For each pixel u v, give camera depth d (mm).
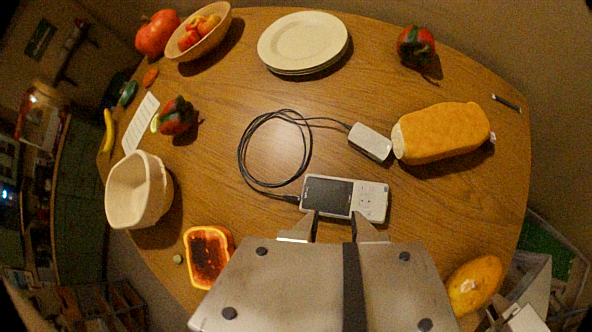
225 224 295
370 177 266
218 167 325
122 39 1166
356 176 271
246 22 429
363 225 121
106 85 1248
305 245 94
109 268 1277
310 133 296
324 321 51
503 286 547
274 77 348
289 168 296
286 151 304
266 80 350
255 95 346
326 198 243
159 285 1075
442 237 218
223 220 298
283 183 292
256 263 81
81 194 948
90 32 727
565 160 178
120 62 1299
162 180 286
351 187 240
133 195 358
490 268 135
